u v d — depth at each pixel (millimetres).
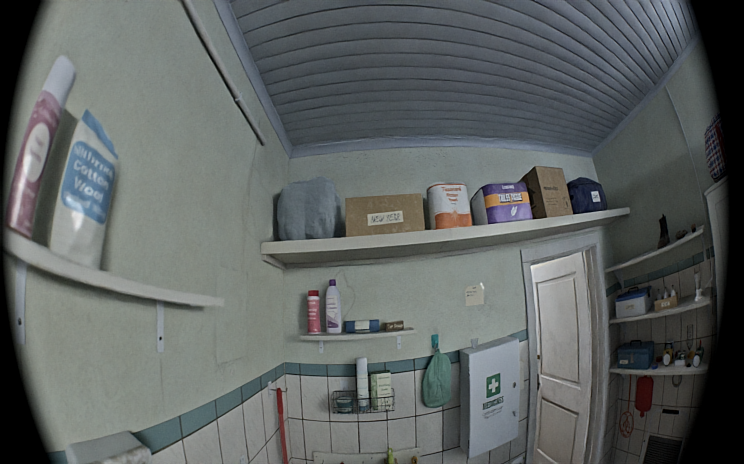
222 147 620
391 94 991
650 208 632
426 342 1036
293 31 673
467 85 922
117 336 198
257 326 801
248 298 756
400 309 1083
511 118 1088
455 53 778
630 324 771
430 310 1074
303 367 1022
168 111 364
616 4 295
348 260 1136
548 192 944
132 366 220
